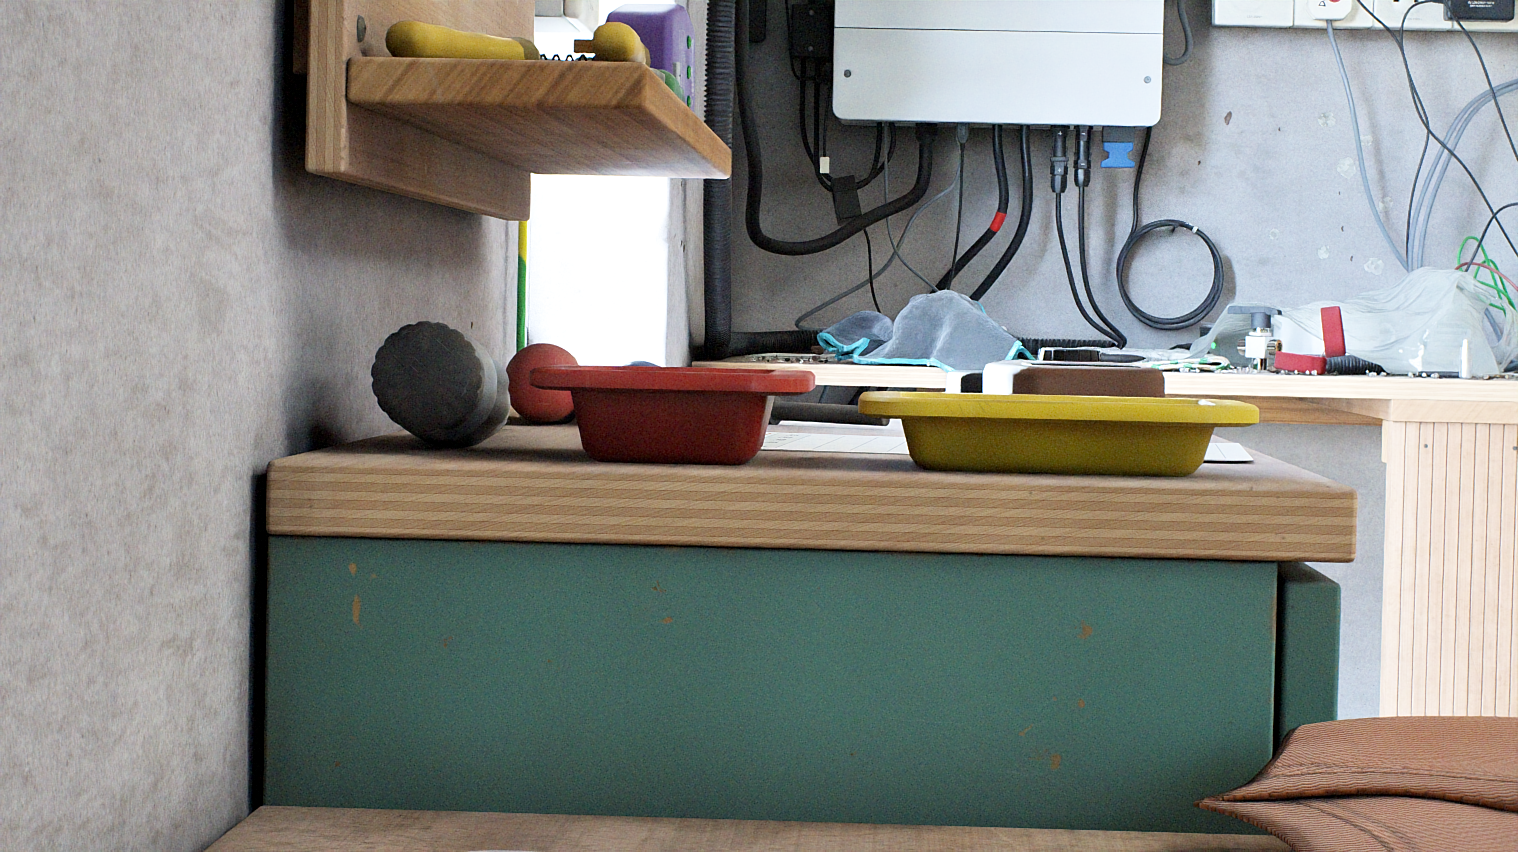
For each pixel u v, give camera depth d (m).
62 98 0.734
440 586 0.964
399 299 1.251
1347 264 3.670
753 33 3.670
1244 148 3.670
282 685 0.967
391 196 1.225
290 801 0.968
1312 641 0.956
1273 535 0.949
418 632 0.965
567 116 1.027
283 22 1.000
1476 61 3.657
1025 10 3.516
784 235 3.698
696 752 0.962
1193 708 0.955
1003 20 3.517
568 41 2.692
